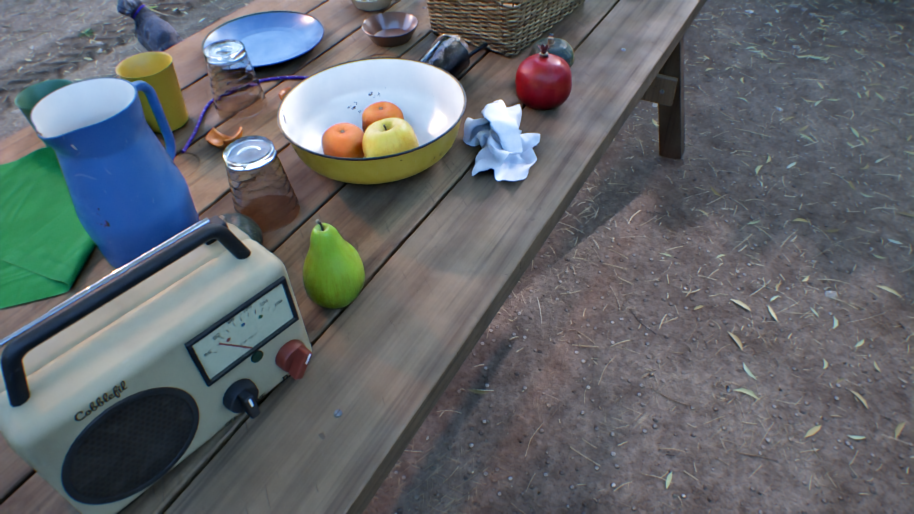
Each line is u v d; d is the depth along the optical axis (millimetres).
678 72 1919
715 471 1336
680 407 1449
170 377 512
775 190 1979
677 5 1227
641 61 1076
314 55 1140
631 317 1641
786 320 1612
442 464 1371
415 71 939
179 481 568
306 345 629
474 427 1433
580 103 990
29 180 901
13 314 720
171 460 554
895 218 1868
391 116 901
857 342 1556
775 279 1714
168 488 563
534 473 1348
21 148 962
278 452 584
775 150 2124
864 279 1701
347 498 550
